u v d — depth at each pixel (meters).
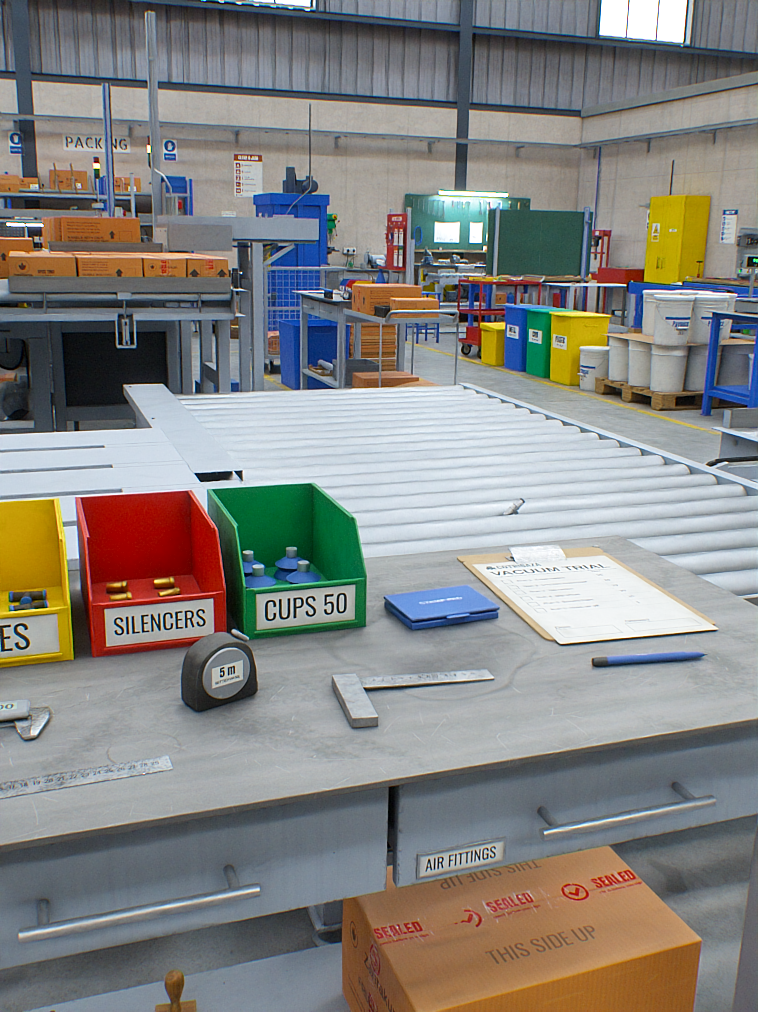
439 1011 1.195
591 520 2.706
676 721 0.999
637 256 15.074
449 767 0.903
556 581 1.388
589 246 12.040
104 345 5.622
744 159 12.733
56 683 1.053
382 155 15.324
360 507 2.778
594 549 1.537
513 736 0.962
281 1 14.503
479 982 1.239
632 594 1.343
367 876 0.973
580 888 1.428
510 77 15.897
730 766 1.097
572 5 15.942
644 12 16.396
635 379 8.354
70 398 5.632
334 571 1.329
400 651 1.153
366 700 1.005
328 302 7.478
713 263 13.437
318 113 14.854
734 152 12.901
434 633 1.207
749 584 2.219
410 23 14.975
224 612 1.158
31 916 0.866
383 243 15.671
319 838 0.944
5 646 1.083
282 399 4.511
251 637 1.177
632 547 1.561
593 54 16.260
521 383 9.359
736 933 1.977
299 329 8.447
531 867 1.469
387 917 1.358
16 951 0.869
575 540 1.591
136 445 2.559
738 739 1.091
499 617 1.262
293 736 0.953
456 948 1.302
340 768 0.898
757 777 1.114
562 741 0.954
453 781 0.979
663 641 1.198
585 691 1.061
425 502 2.841
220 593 1.150
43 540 1.298
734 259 13.037
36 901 0.864
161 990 1.488
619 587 1.369
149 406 3.951
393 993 1.263
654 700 1.043
